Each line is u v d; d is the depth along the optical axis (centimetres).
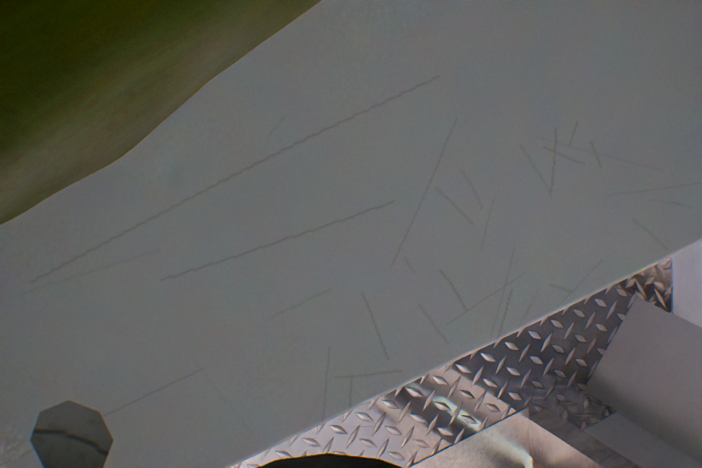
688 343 178.3
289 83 26.0
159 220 25.4
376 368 29.3
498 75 28.7
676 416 175.2
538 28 28.9
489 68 28.5
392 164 27.9
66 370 25.2
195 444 27.3
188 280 26.1
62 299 24.7
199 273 26.2
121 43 19.6
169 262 25.7
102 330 25.4
